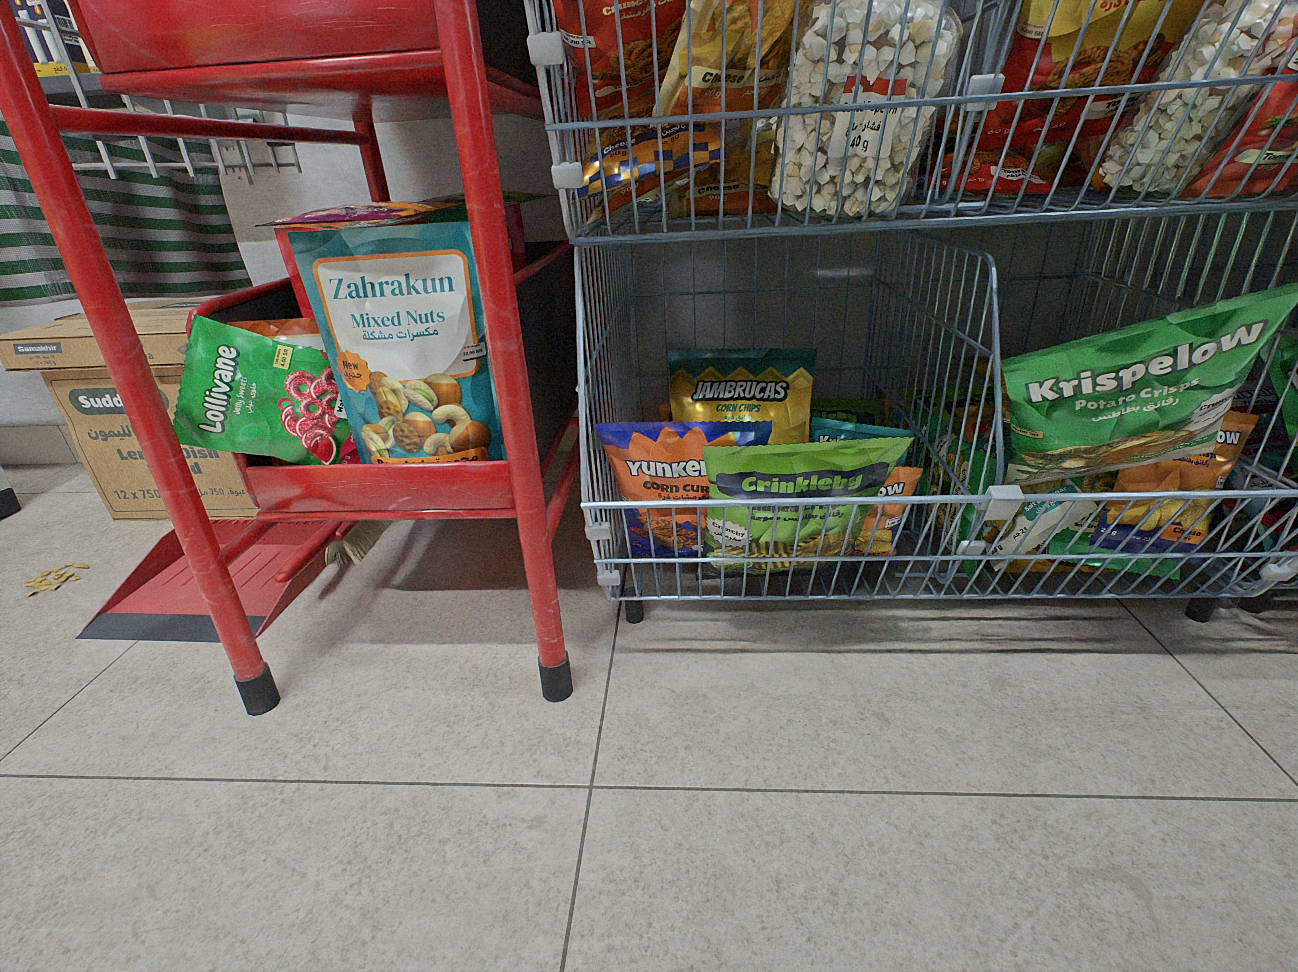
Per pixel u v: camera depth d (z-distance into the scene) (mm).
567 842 514
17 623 822
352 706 660
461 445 609
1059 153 724
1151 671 642
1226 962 415
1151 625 702
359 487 613
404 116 810
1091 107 590
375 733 626
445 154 1005
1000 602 751
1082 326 1065
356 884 493
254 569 900
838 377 1131
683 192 658
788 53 497
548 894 478
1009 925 442
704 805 537
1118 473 677
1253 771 537
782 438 780
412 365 572
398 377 574
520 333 501
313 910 477
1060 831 499
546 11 423
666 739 600
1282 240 986
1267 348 679
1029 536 700
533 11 423
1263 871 464
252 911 479
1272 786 524
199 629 784
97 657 752
